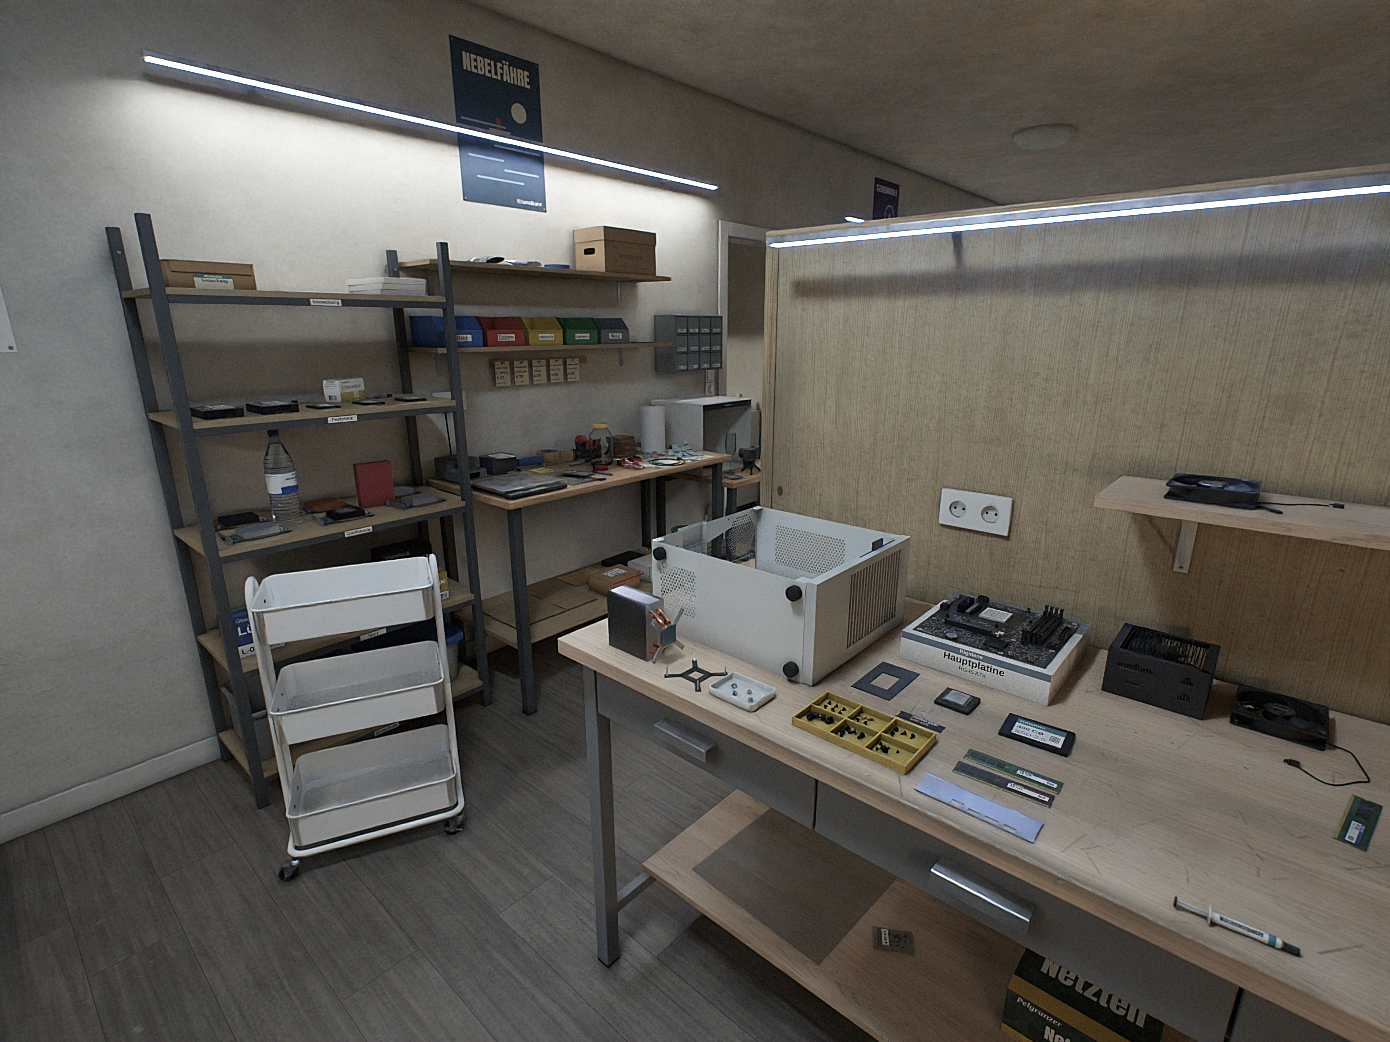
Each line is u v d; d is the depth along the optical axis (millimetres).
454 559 2966
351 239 2521
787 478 1846
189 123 2116
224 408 2015
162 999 1597
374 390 2681
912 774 1007
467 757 2493
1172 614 1313
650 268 3335
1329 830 894
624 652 1385
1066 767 1022
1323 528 976
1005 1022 1335
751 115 4025
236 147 2215
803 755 1056
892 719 1127
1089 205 1150
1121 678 1212
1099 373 1311
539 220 3094
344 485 2660
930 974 1462
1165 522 1290
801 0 2673
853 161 4921
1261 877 818
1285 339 1126
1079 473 1370
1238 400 1182
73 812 2196
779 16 2810
